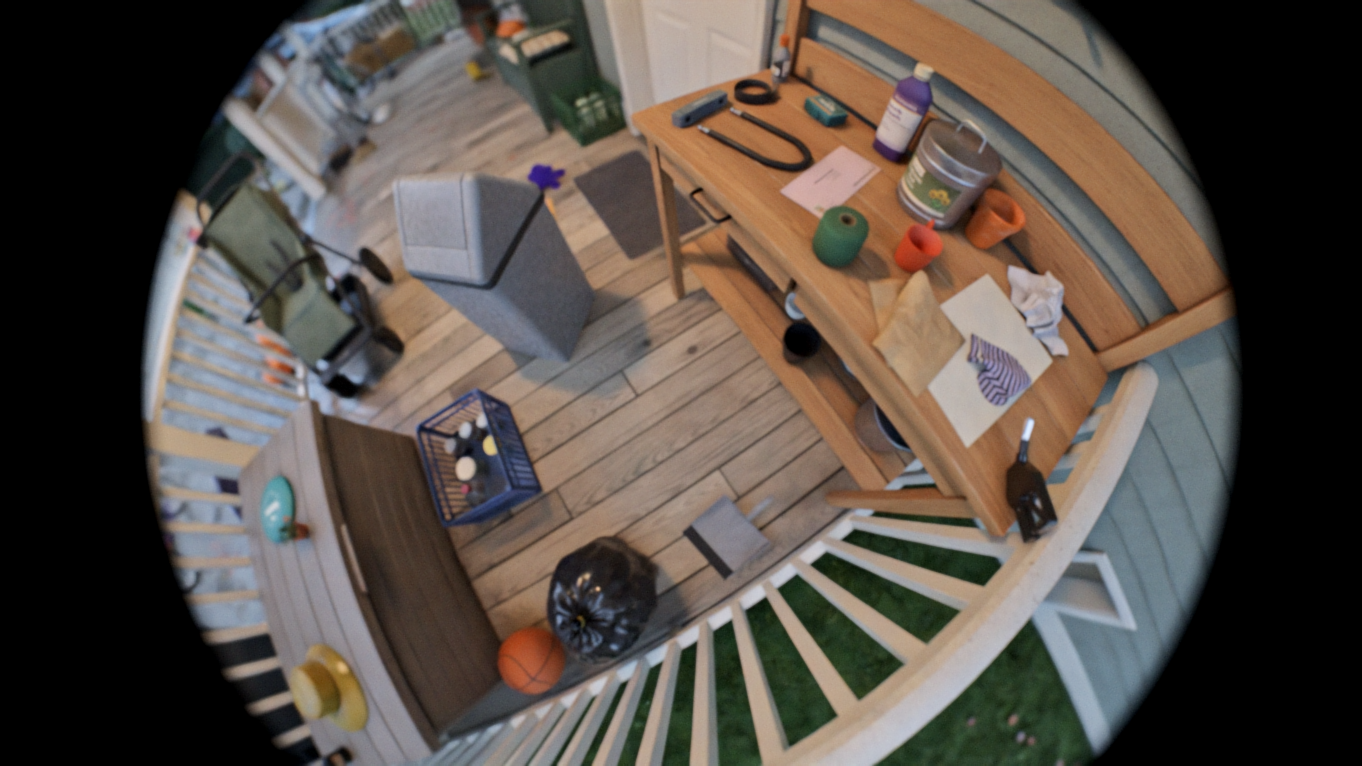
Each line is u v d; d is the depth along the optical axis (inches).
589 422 53.11
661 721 22.09
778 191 23.44
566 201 68.16
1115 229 14.27
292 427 31.66
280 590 25.09
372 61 104.66
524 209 34.60
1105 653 25.39
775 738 14.21
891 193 23.31
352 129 96.80
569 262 47.66
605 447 51.83
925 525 26.38
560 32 66.06
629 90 62.92
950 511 21.37
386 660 24.13
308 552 26.77
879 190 23.41
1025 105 14.45
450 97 92.21
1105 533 23.70
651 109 27.55
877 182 23.70
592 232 64.84
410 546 38.44
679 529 47.80
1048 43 10.89
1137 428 14.06
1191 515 13.79
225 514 48.61
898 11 16.75
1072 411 17.44
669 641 38.76
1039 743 30.89
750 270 47.40
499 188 29.77
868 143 25.32
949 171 17.49
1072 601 30.78
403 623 29.69
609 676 37.12
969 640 12.02
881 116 25.02
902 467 38.87
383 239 69.89
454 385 56.11
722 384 54.12
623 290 60.15
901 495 28.29
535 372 56.09
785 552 46.16
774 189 23.52
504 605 44.76
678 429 52.27
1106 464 13.71
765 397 53.20
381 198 75.86
